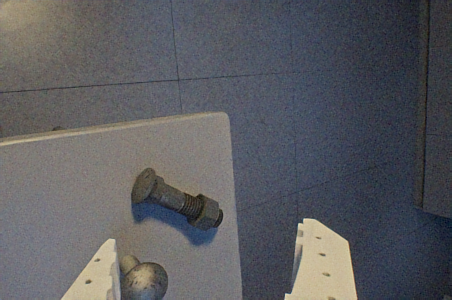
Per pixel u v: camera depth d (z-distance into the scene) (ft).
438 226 6.999
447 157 5.525
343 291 0.269
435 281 7.257
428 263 6.952
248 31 3.767
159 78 3.261
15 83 2.615
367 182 5.378
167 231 0.799
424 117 5.843
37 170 0.632
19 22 2.580
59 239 0.668
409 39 5.566
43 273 0.659
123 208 0.733
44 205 0.646
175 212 0.805
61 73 2.786
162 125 0.761
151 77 3.216
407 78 5.666
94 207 0.699
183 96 3.424
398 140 5.734
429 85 5.584
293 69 4.207
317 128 4.575
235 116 3.806
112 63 3.003
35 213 0.639
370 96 5.149
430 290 7.173
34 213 0.638
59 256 0.672
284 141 4.266
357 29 4.797
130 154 0.728
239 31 3.702
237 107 3.807
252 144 3.988
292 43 4.147
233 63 3.708
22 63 2.625
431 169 5.786
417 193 6.177
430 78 5.552
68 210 0.671
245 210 4.049
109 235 0.723
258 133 4.018
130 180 0.735
